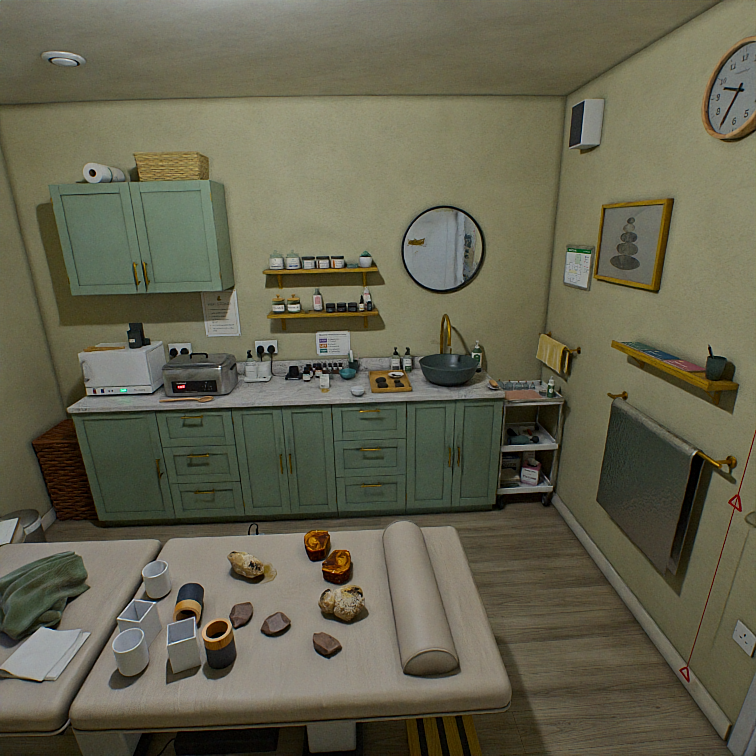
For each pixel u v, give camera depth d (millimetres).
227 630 1224
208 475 2790
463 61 2113
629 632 2082
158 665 1236
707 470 1697
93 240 2544
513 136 2752
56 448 2810
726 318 1584
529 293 3068
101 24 1628
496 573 2474
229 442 2726
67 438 2833
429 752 1457
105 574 1577
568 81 2417
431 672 1199
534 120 2729
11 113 2568
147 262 2591
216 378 2695
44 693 1155
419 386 2829
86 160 2671
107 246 2558
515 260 2993
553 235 2953
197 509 2871
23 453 2743
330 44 1889
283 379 3014
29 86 2262
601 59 2091
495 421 2772
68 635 1317
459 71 2250
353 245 2910
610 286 2320
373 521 2945
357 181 2790
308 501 2893
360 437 2759
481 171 2807
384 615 1394
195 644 1211
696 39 1651
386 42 1880
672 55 1784
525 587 2371
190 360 2752
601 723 1693
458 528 2858
